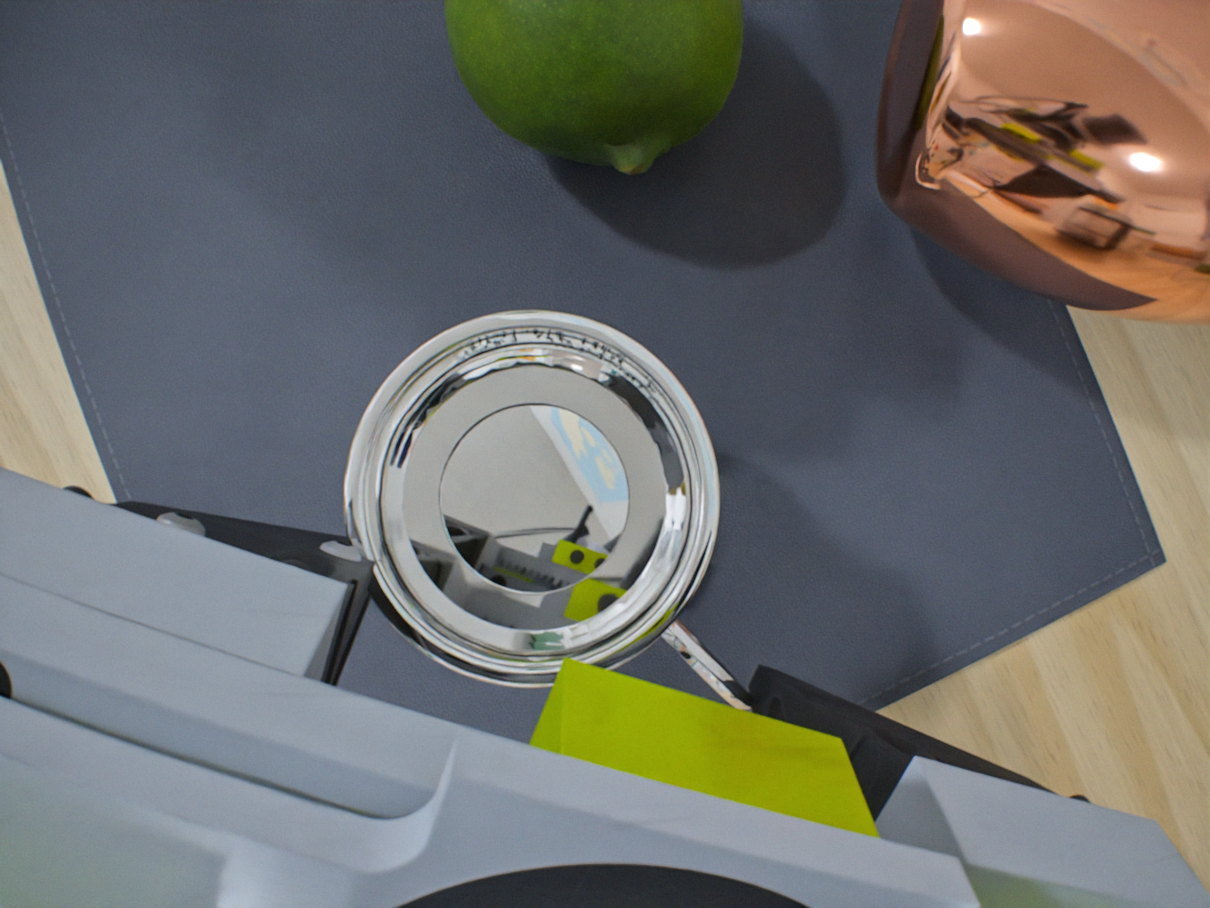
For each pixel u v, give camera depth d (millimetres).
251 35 225
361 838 72
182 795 68
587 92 181
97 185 222
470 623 149
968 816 110
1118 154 161
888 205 204
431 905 69
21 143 221
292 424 226
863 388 234
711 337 232
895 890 73
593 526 153
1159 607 242
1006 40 161
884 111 214
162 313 224
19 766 64
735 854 70
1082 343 241
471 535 152
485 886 69
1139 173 162
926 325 236
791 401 233
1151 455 242
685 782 76
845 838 77
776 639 233
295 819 71
